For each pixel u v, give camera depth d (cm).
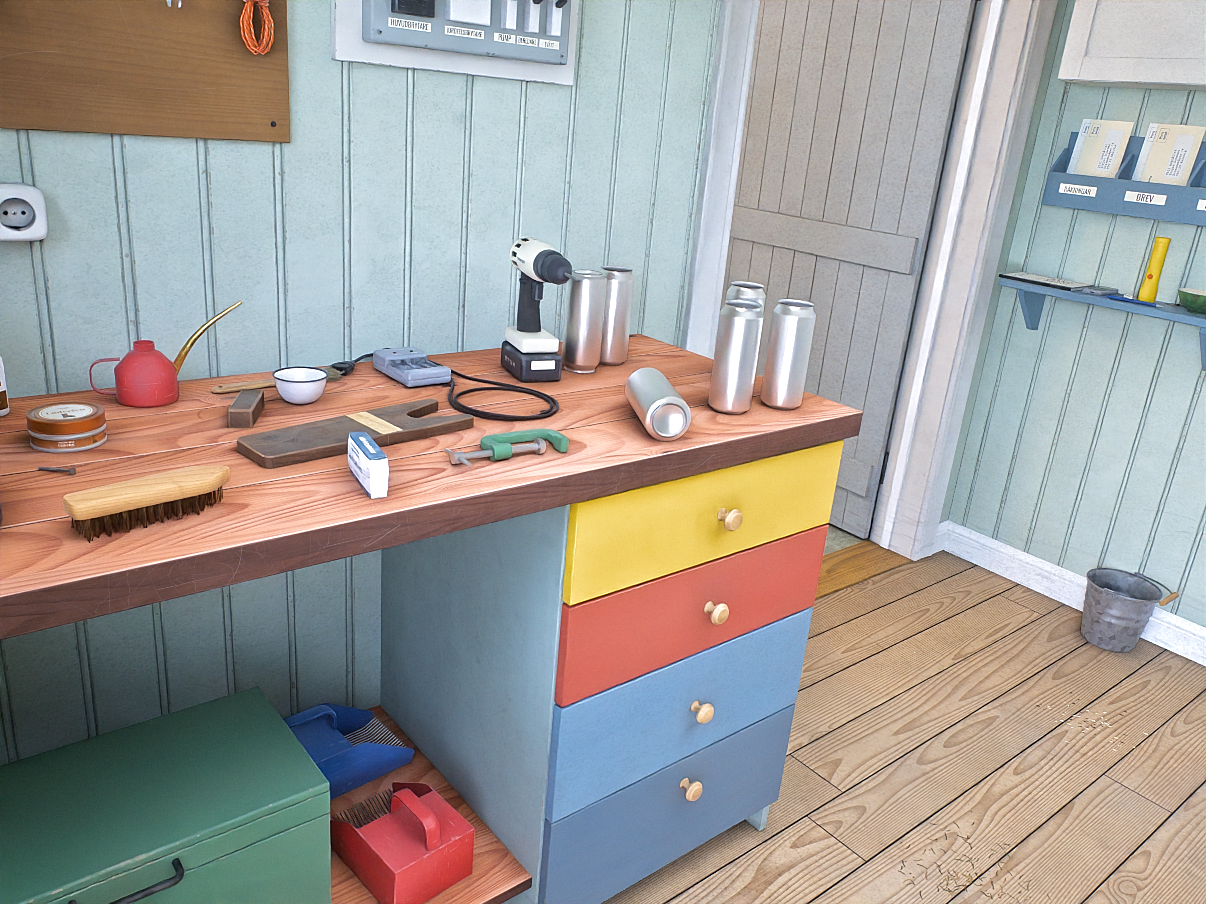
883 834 182.8
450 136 154.1
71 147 121.1
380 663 179.3
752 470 139.9
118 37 119.1
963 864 177.2
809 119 303.6
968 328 276.7
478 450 120.1
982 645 255.1
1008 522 294.4
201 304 137.5
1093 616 258.6
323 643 169.7
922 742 211.7
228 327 141.0
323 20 135.8
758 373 336.9
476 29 145.8
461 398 140.1
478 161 158.9
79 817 113.6
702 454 129.8
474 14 142.9
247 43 126.3
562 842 139.1
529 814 139.9
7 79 113.3
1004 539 296.3
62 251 124.1
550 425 131.9
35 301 124.0
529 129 163.2
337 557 97.7
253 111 132.1
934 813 189.9
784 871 171.5
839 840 180.2
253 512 97.3
